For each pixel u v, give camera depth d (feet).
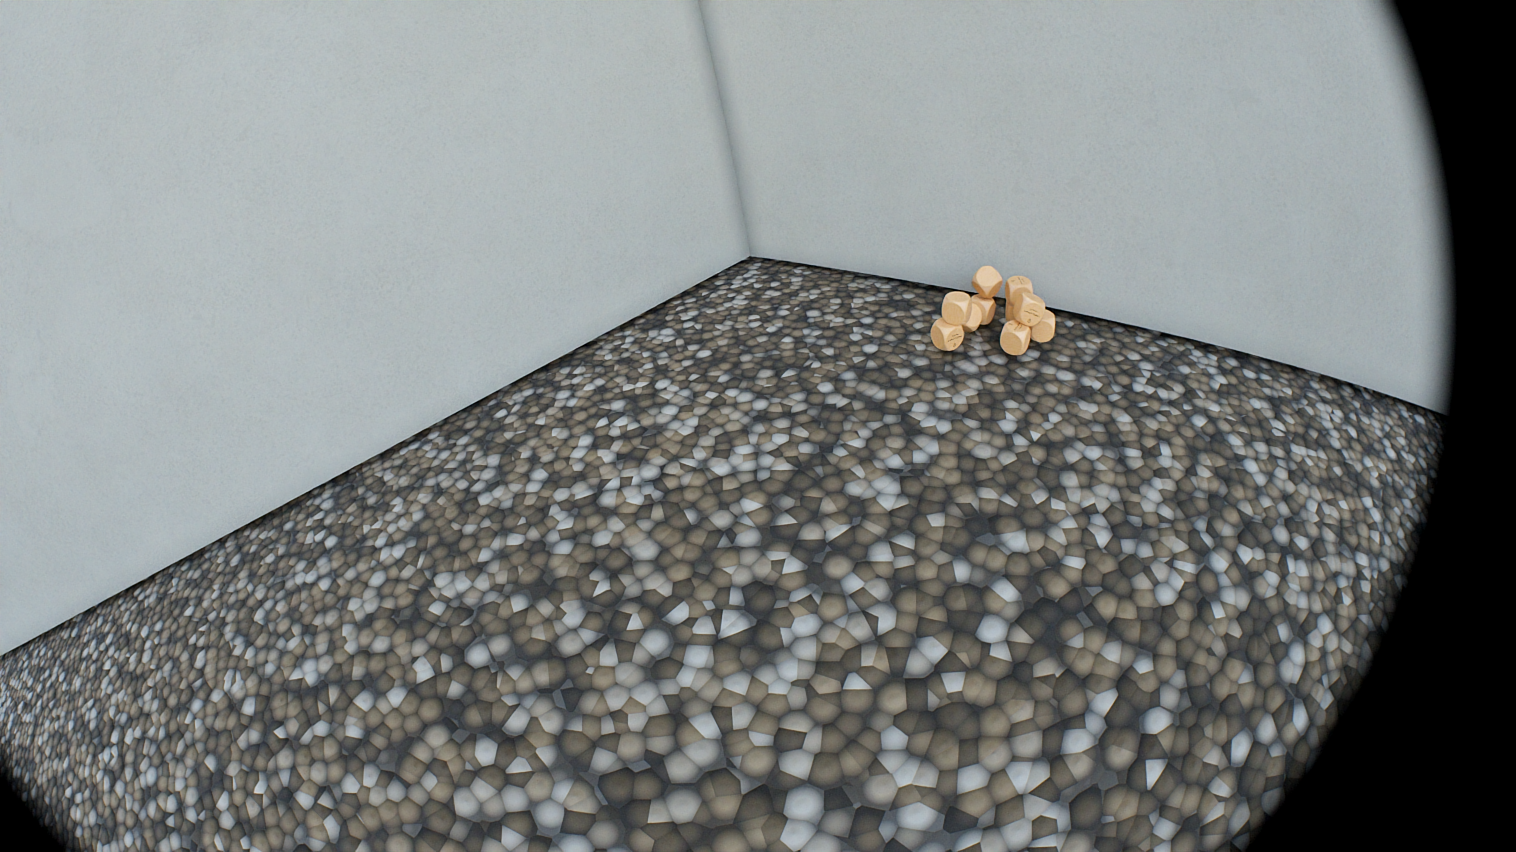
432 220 1.804
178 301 1.198
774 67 2.233
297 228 1.469
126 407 1.069
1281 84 0.463
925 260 2.042
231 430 1.385
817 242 2.534
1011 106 1.419
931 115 1.718
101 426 0.986
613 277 2.404
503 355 2.113
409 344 1.834
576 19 1.986
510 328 2.112
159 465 1.171
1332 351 0.466
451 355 1.959
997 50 1.358
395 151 1.651
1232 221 0.811
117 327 1.028
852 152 2.119
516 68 1.877
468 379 2.026
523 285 2.113
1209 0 0.582
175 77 1.018
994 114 1.492
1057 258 1.501
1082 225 1.363
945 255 1.945
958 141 1.672
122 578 0.993
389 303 1.754
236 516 1.404
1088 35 1.039
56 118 0.692
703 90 2.527
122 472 1.049
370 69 1.507
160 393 1.172
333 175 1.518
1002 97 1.433
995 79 1.422
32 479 0.708
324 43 1.364
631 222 2.407
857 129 2.040
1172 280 1.093
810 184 2.404
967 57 1.470
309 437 1.605
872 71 1.837
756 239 2.898
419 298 1.830
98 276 0.950
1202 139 0.826
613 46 2.135
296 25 1.273
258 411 1.456
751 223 2.873
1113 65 1.013
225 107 1.185
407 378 1.849
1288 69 0.413
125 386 1.064
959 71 1.527
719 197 2.747
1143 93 0.961
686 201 2.601
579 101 2.096
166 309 1.167
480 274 1.978
